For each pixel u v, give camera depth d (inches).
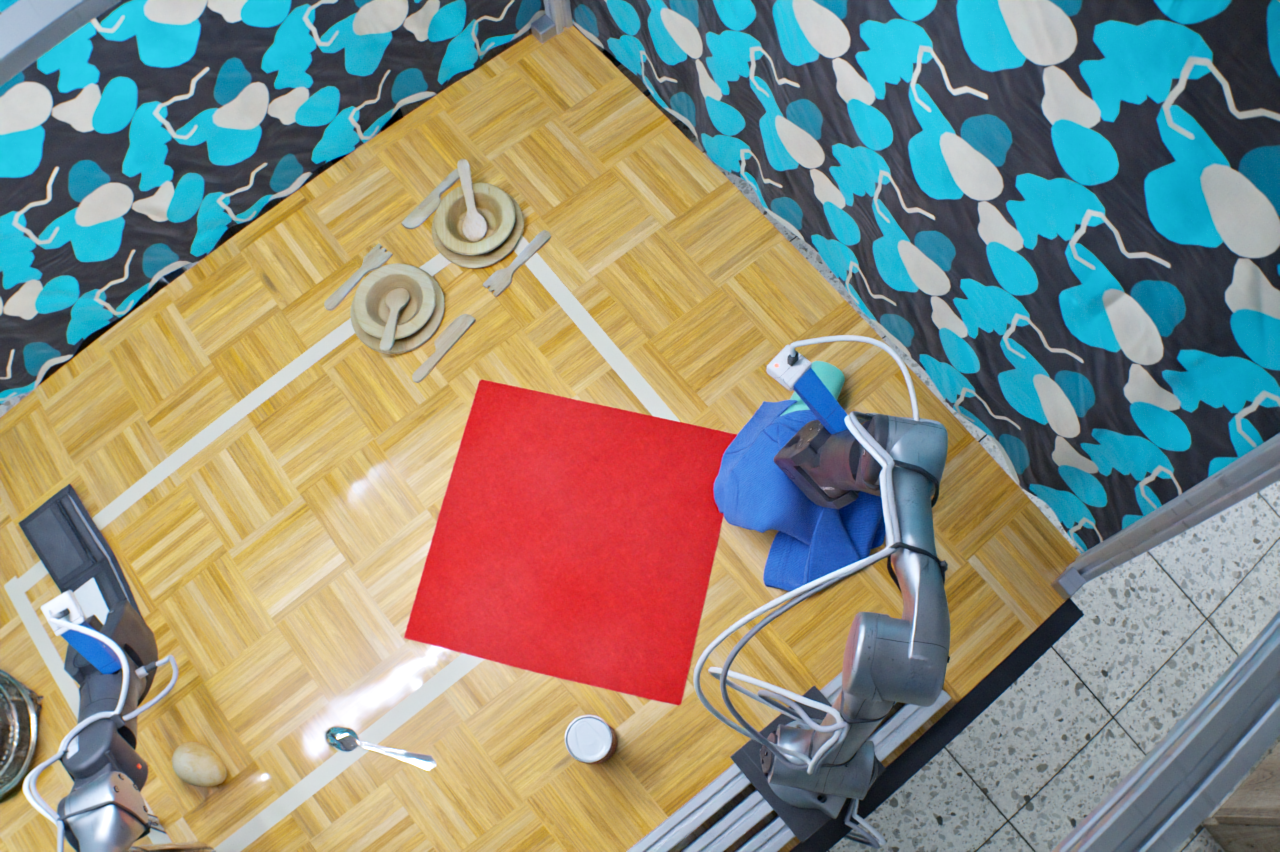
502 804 48.93
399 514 53.47
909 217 46.39
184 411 55.36
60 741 49.70
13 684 49.25
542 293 57.27
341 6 51.07
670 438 54.51
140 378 56.01
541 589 52.12
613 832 48.50
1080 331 41.31
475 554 52.71
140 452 54.64
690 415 54.99
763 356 55.99
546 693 50.60
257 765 49.47
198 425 55.10
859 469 40.96
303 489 53.92
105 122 45.76
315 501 53.71
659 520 53.17
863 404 55.09
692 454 54.23
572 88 61.53
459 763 49.55
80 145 45.92
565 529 53.08
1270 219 28.45
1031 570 52.21
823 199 53.10
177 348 56.55
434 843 48.34
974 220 42.29
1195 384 36.71
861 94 43.69
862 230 51.35
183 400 55.56
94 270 52.92
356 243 58.42
